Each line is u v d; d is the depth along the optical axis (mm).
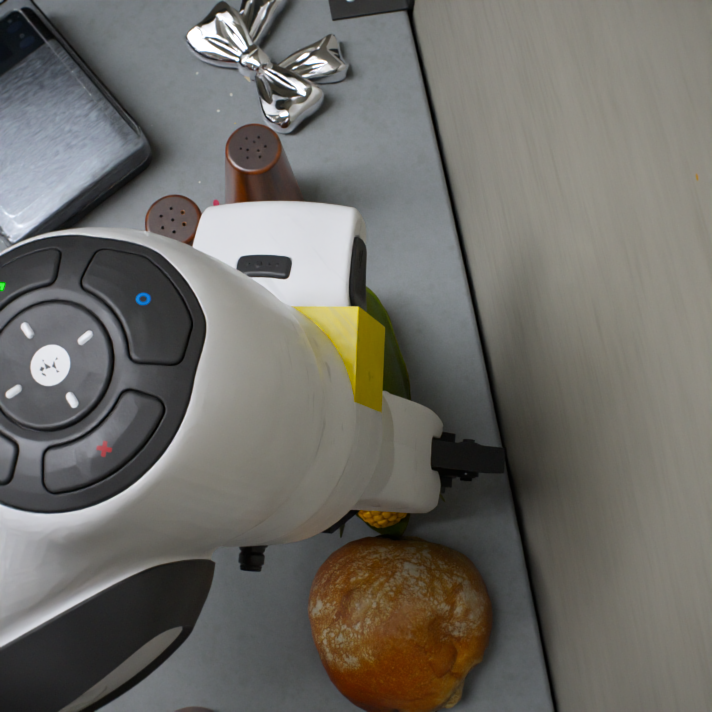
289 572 606
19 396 246
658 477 354
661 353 331
